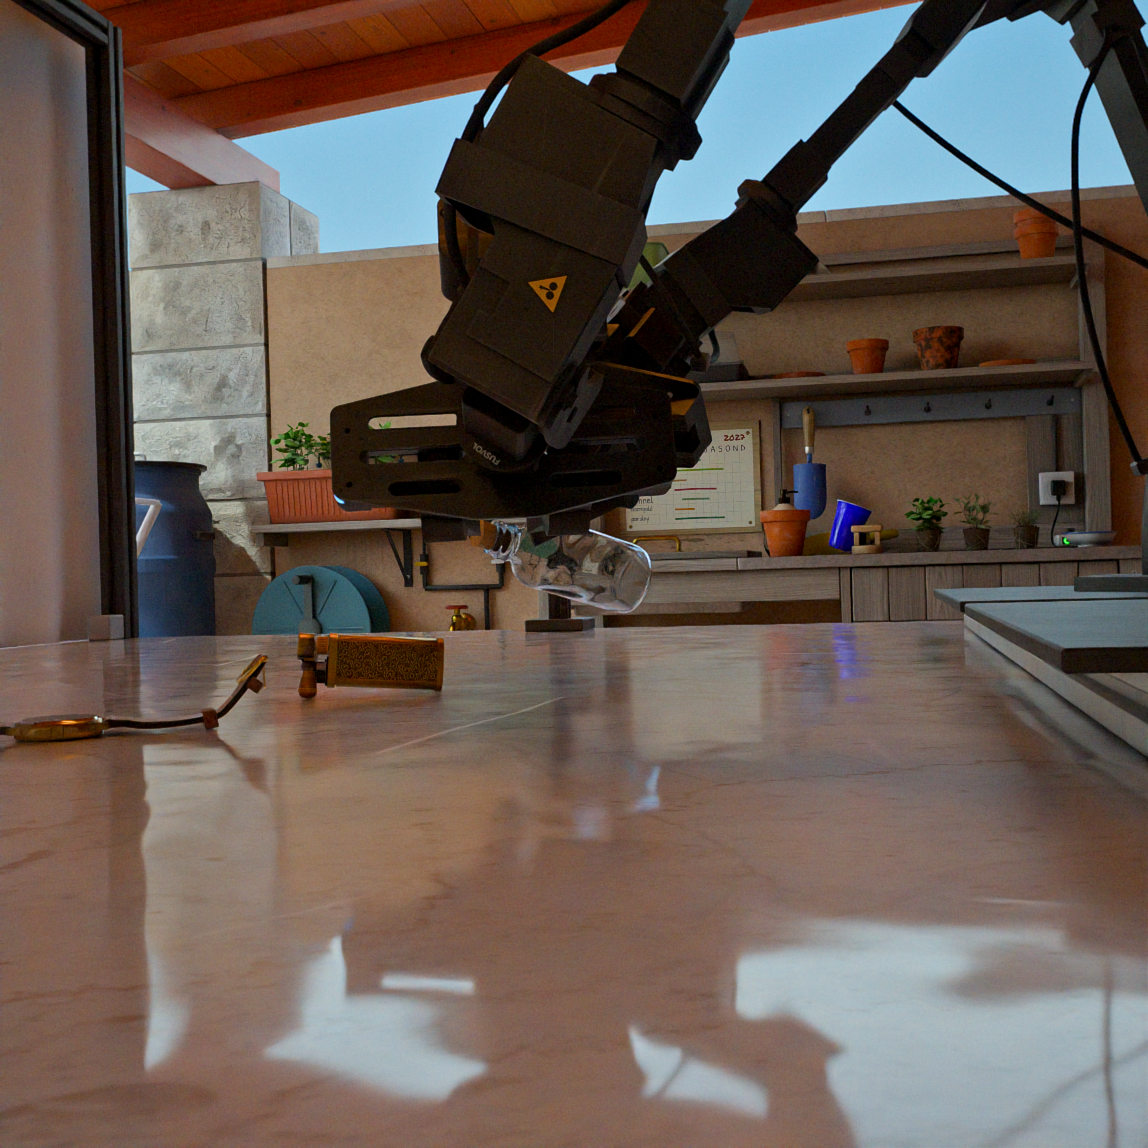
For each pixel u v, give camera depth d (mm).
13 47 1444
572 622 1381
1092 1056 159
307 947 216
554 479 622
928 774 375
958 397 3698
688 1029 172
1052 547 3356
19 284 1443
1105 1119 141
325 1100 152
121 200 1549
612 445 757
